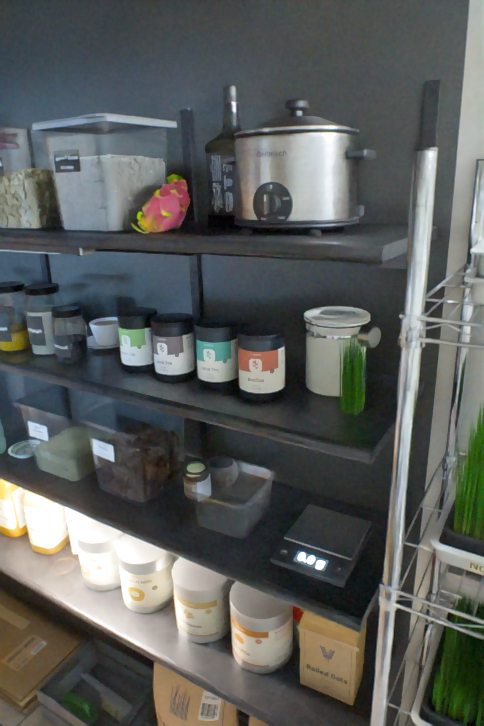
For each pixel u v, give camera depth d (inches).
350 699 45.64
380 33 37.13
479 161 35.27
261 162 33.01
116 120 37.16
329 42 39.15
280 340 38.51
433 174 21.80
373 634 53.07
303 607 38.37
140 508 50.01
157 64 47.51
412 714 35.11
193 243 33.94
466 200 37.48
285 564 41.34
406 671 53.18
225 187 40.86
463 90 35.50
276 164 32.57
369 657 50.47
